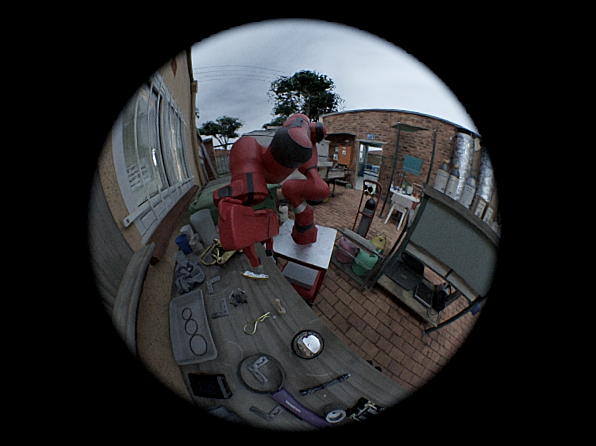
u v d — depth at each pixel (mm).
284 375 111
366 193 1192
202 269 371
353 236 1030
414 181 2240
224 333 193
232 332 202
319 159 2223
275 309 277
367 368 99
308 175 531
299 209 595
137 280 72
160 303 160
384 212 2623
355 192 4010
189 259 404
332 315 851
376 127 2457
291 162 217
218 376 71
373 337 573
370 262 973
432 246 415
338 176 2871
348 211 2619
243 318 244
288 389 82
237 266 404
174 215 453
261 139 1290
